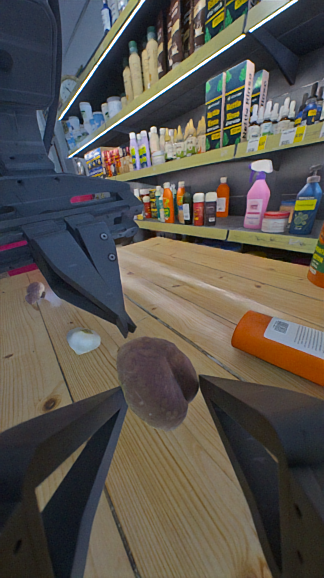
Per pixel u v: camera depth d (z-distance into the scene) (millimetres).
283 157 869
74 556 54
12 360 288
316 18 532
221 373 237
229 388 76
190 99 976
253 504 60
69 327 350
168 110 1086
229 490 145
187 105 1044
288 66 689
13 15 72
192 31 681
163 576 114
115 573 116
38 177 117
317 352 196
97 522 136
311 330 228
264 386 71
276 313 333
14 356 295
